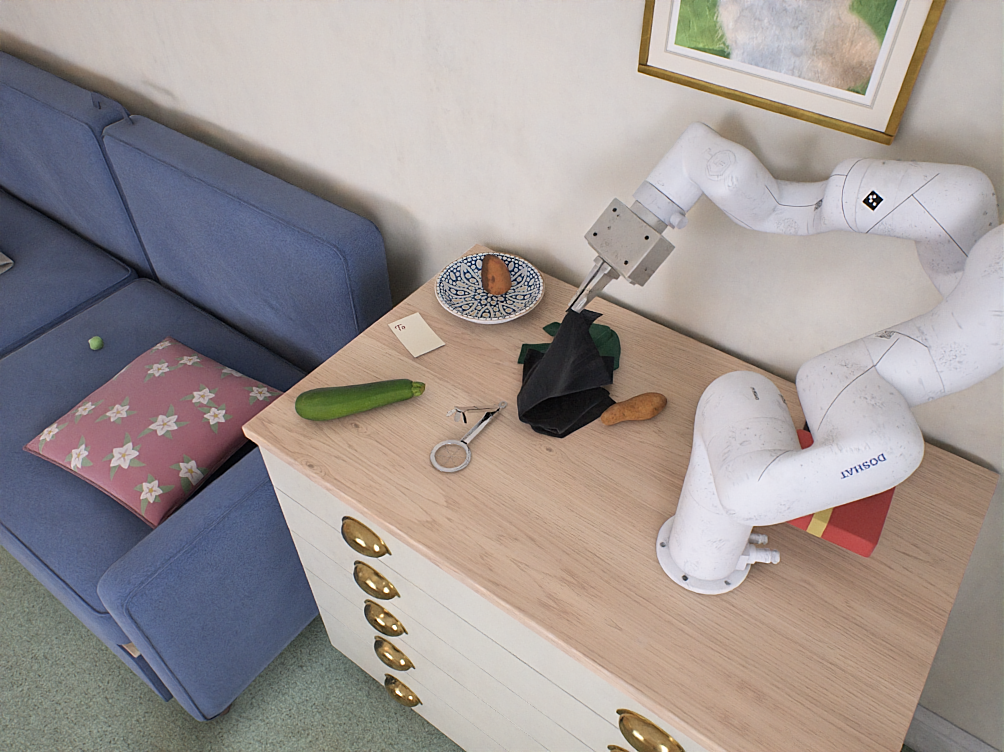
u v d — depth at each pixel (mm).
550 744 1247
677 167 1038
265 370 1869
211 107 1885
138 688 1771
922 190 830
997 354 731
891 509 1099
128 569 1308
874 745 876
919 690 920
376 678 1687
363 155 1640
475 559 1046
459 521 1088
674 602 1000
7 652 1833
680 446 1181
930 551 1051
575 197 1353
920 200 831
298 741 1689
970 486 1127
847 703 909
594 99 1211
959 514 1093
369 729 1706
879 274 1097
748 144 1100
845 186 884
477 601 1076
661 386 1270
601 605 998
